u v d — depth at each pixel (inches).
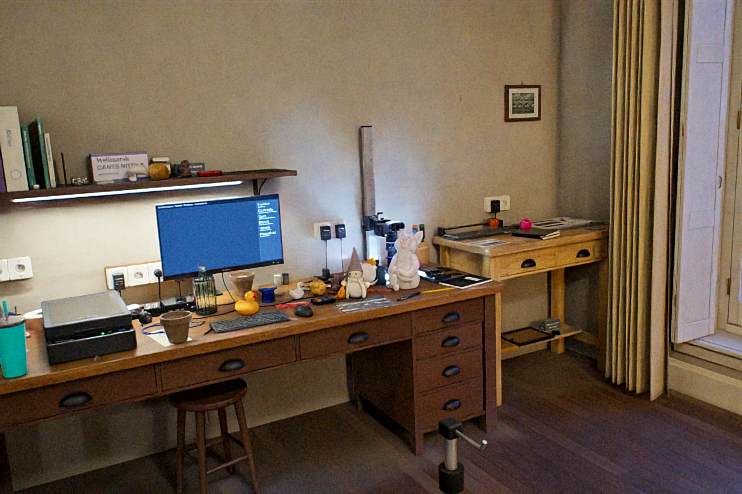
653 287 122.72
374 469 110.22
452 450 32.65
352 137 129.91
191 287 118.23
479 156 146.14
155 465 114.88
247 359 95.84
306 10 121.51
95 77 105.66
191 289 118.28
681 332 127.74
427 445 117.65
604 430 120.37
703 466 106.72
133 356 86.16
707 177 124.86
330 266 131.58
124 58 107.37
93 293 110.16
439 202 142.55
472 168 145.66
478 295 113.66
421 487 104.09
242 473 110.83
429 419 114.30
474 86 142.76
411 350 110.63
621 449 113.24
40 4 100.49
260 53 118.39
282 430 126.10
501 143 148.70
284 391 130.47
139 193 111.52
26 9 99.68
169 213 104.44
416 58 134.57
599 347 148.31
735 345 126.19
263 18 117.76
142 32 108.16
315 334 100.81
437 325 112.24
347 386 137.60
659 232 121.28
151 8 108.32
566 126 154.82
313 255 129.36
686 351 132.96
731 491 99.36
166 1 109.31
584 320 157.68
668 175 120.77
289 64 121.37
